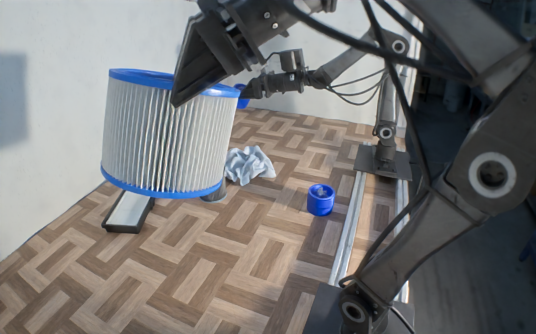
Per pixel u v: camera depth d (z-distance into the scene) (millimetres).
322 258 628
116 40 830
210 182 392
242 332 477
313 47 1220
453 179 203
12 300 487
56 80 670
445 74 164
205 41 263
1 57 509
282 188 869
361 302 339
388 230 275
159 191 344
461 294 1246
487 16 150
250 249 659
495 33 150
